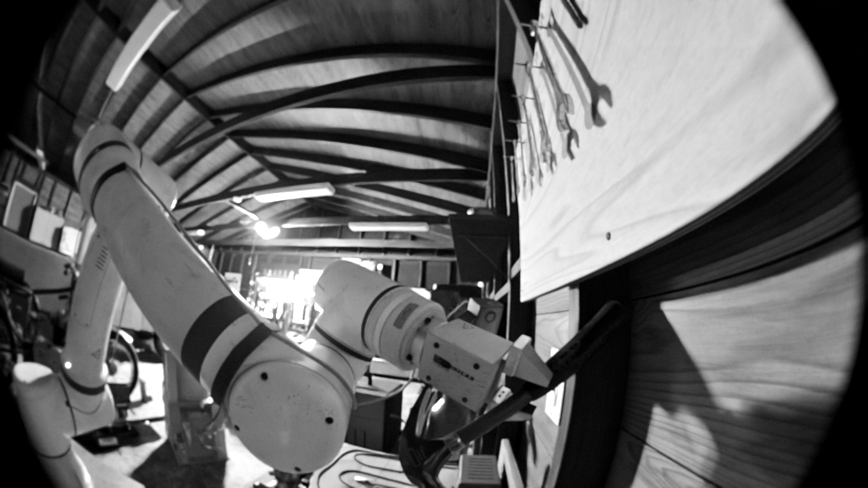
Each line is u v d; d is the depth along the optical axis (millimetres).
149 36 413
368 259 5756
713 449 73
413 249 5739
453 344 239
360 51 1351
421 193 3712
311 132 2845
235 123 1559
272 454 130
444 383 246
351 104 2023
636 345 253
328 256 5961
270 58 1599
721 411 85
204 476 756
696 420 111
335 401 160
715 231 129
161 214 187
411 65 1497
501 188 1645
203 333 147
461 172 2438
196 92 2024
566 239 306
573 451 243
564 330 539
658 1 52
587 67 183
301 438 140
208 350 144
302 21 1177
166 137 2621
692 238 164
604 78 158
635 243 151
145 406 897
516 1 510
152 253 148
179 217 4781
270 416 139
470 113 1780
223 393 134
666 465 122
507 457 452
